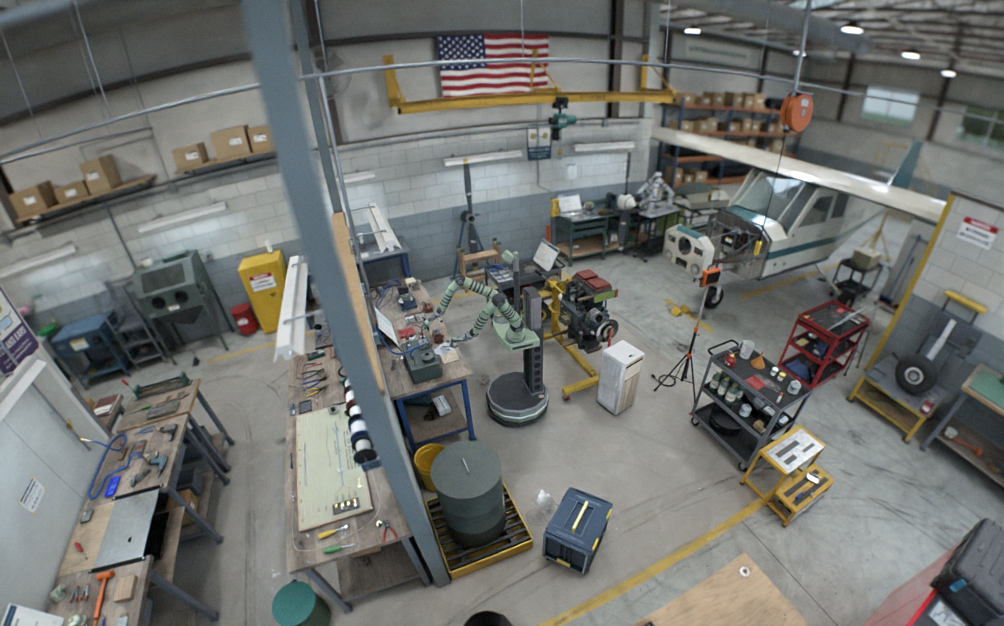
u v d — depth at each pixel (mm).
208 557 2760
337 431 2781
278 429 4002
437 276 6790
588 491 3308
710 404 3859
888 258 7095
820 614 2219
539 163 6401
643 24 5803
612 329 3811
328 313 1264
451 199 6154
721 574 1827
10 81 2902
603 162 6853
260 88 851
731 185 12063
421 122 5461
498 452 3712
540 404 3871
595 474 3450
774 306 5673
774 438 3606
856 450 3354
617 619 2413
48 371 2152
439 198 6066
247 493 3315
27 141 3317
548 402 4240
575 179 6827
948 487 2824
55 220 3827
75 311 4474
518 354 4957
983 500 2628
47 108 3269
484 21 4975
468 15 4853
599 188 7121
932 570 1695
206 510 2909
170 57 3689
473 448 2699
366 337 1975
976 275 2893
